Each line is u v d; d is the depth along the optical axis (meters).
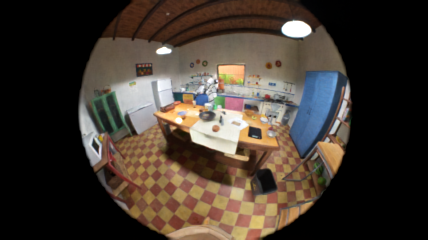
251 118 1.167
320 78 0.598
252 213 0.386
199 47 2.818
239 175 1.017
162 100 2.496
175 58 3.206
